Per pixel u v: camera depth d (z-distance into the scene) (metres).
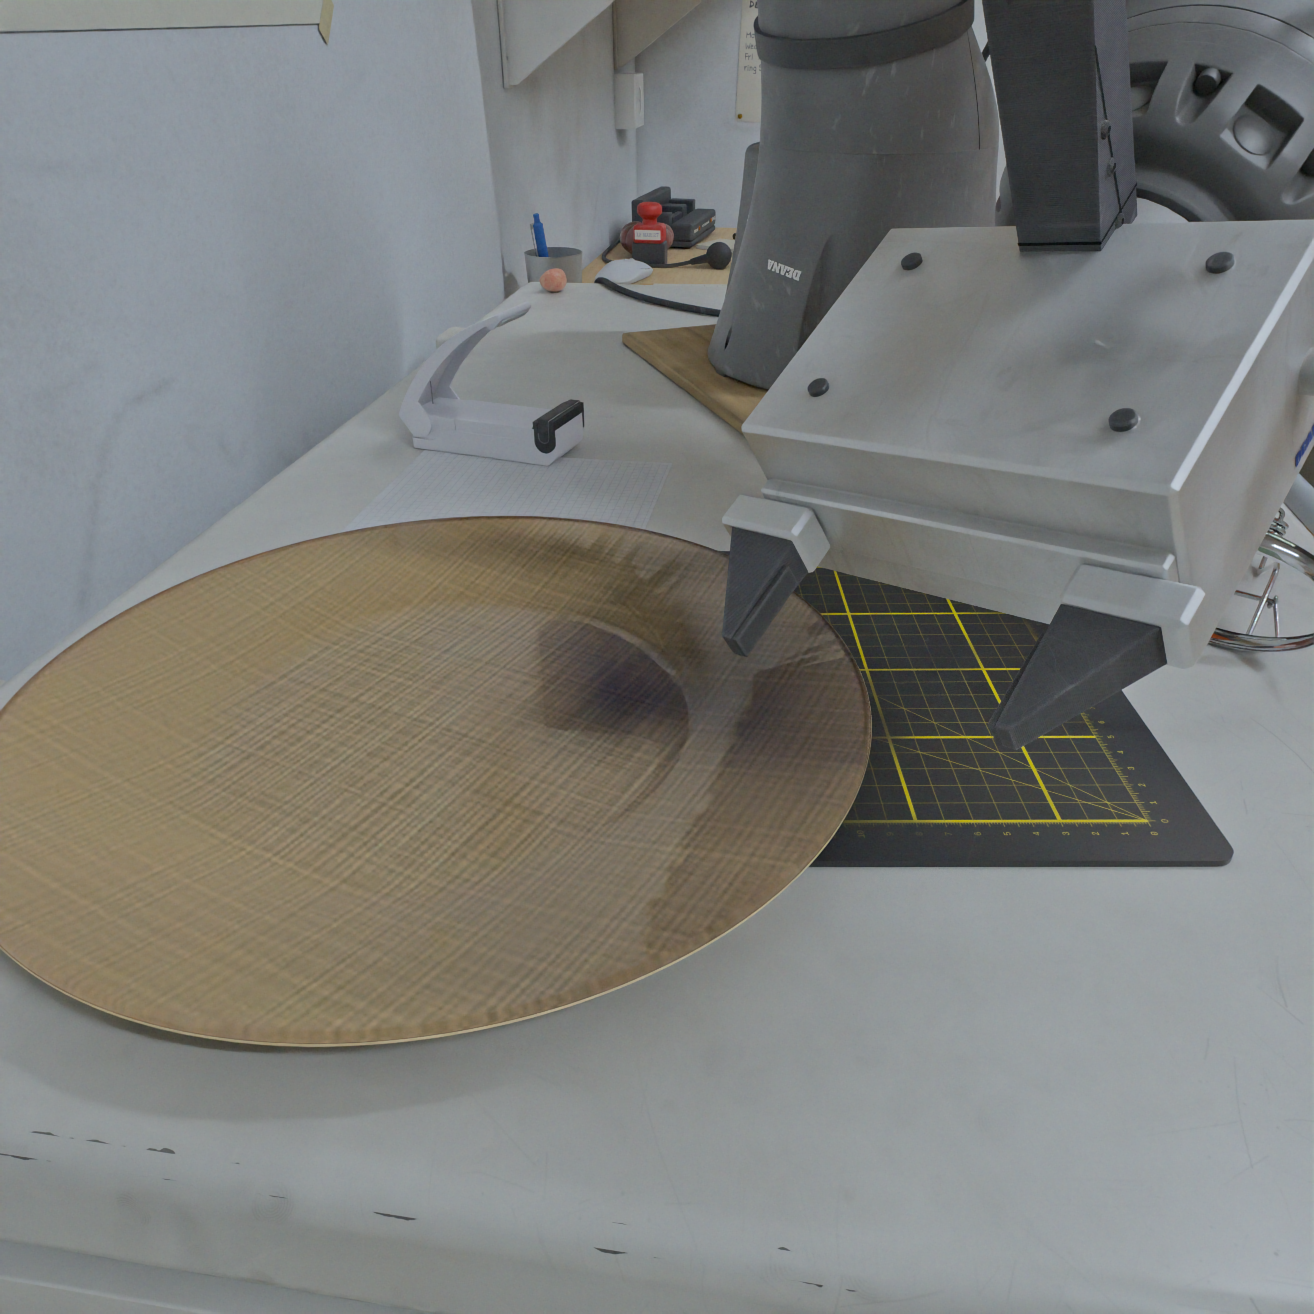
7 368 0.525
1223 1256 0.236
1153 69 0.280
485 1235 0.249
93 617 0.500
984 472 0.246
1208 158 0.272
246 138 0.717
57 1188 0.267
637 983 0.304
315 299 0.828
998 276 0.282
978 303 0.279
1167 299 0.248
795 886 0.338
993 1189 0.250
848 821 0.361
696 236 1.827
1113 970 0.307
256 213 0.736
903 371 0.276
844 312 0.304
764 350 0.762
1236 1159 0.256
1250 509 0.254
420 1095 0.273
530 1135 0.263
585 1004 0.298
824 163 0.704
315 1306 0.290
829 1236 0.241
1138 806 0.367
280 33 0.749
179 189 0.649
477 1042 0.287
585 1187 0.251
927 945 0.316
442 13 1.037
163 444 0.652
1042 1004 0.297
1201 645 0.232
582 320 1.001
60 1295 0.298
